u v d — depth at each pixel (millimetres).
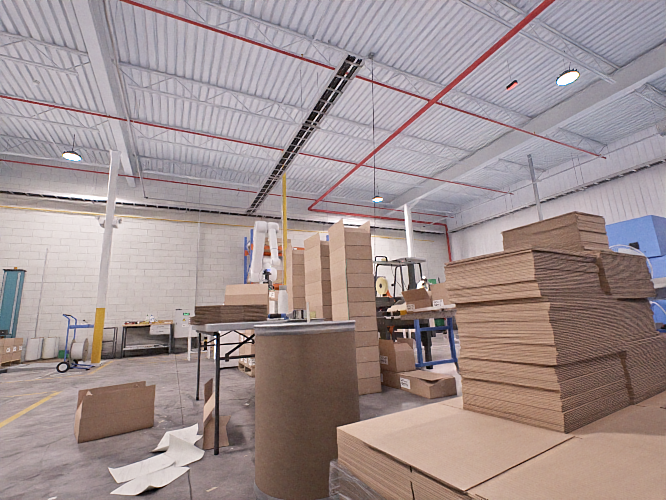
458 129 8570
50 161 9081
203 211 10385
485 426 841
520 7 5198
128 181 9481
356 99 7248
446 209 15116
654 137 8825
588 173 10201
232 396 3336
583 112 7201
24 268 8365
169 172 10200
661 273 5525
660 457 624
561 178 10925
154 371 5534
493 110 7832
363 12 5153
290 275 4469
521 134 8485
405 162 10274
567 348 820
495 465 626
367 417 2416
